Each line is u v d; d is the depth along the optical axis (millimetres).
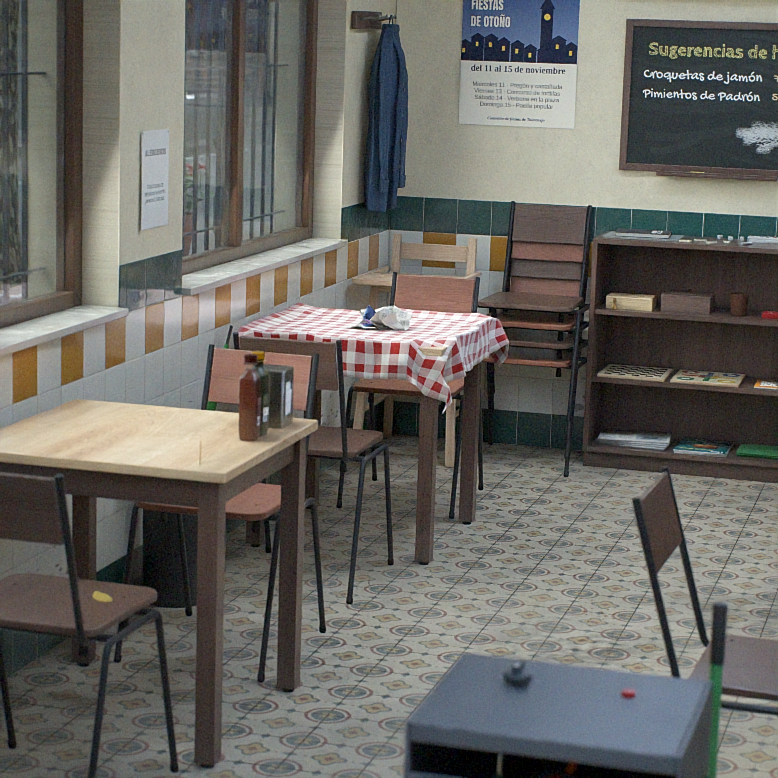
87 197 5979
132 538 5660
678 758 2947
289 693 5430
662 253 8421
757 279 8329
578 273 8501
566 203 8525
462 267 8694
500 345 7186
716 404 8461
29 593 4664
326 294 7962
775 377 8374
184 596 6178
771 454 8195
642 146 8378
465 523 7330
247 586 6442
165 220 6282
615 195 8462
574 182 8501
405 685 5526
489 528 7285
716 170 8300
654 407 8537
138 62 6007
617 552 7007
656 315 8178
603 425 8611
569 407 8118
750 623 6211
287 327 6929
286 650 5407
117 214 5961
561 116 8466
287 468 5321
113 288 6004
